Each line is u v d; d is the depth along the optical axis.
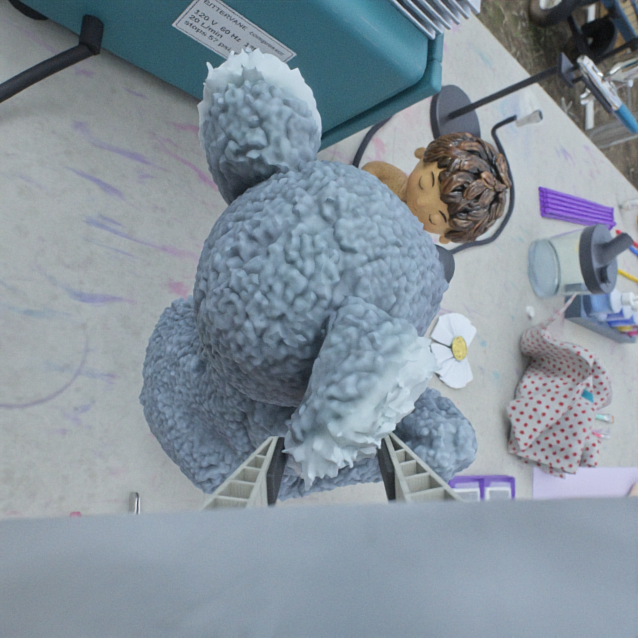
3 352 0.277
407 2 0.287
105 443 0.309
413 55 0.301
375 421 0.130
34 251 0.290
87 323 0.307
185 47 0.298
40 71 0.279
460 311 0.586
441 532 0.051
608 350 0.891
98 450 0.306
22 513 0.278
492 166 0.363
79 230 0.308
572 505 0.055
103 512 0.306
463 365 0.566
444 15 0.298
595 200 0.899
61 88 0.307
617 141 2.680
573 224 0.825
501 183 0.365
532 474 0.672
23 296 0.285
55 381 0.293
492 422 0.615
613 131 2.689
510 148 0.695
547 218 0.761
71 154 0.308
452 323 0.560
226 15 0.271
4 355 0.277
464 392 0.579
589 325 0.810
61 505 0.291
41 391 0.288
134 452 0.320
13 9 0.294
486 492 0.577
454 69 0.611
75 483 0.296
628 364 0.956
